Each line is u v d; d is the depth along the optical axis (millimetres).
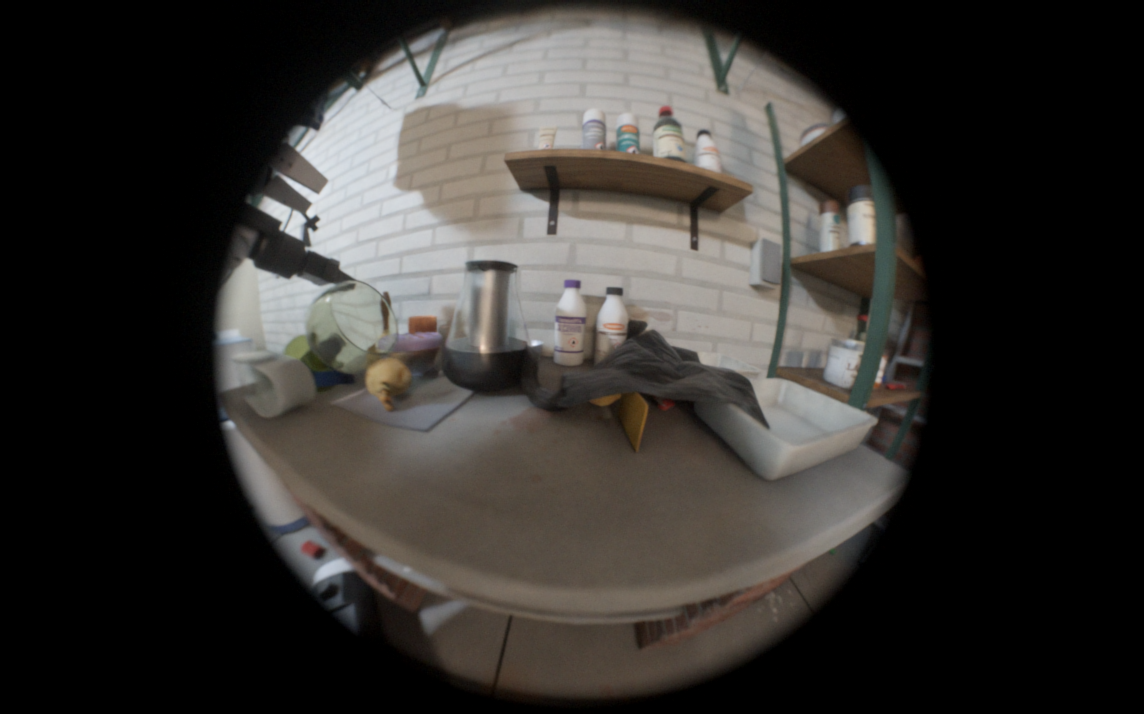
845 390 253
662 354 313
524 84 331
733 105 302
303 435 101
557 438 186
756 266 400
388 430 151
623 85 323
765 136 317
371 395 205
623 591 58
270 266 144
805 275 409
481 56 291
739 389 212
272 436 81
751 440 131
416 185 412
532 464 148
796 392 210
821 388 296
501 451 159
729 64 220
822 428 155
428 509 89
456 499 102
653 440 185
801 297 426
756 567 54
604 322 405
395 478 103
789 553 54
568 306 403
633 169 313
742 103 294
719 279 440
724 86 283
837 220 272
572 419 223
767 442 113
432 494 101
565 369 405
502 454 155
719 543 73
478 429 185
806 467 103
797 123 278
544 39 274
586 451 169
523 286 471
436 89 325
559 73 317
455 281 474
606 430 203
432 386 267
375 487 89
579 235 440
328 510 65
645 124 355
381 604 255
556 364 436
